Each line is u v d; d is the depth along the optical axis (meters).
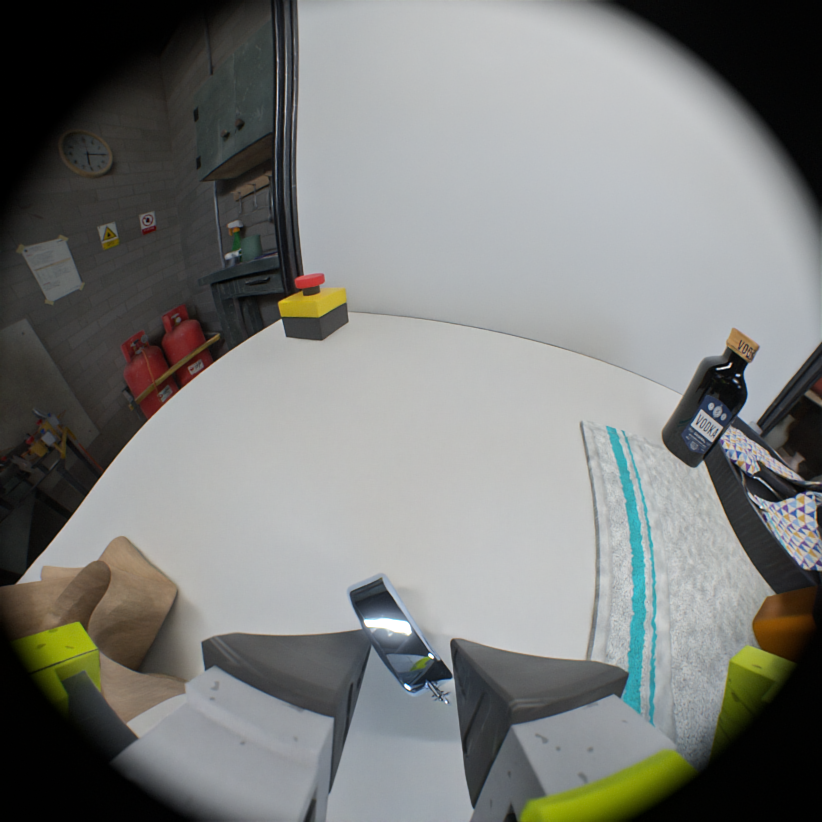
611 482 0.134
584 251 0.207
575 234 0.198
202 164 0.366
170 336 0.969
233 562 0.098
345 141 0.185
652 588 0.070
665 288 0.173
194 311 1.254
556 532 0.117
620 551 0.096
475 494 0.140
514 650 0.071
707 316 0.148
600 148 0.099
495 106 0.109
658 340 0.221
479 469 0.154
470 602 0.093
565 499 0.133
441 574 0.105
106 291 0.497
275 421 0.184
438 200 0.230
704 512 0.092
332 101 0.130
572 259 0.221
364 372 0.237
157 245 0.712
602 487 0.132
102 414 0.660
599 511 0.119
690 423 0.120
